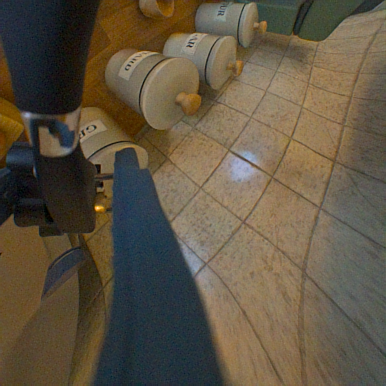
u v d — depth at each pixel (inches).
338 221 5.71
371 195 5.92
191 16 12.00
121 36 8.71
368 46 11.03
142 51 7.97
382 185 6.03
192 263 6.94
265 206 7.59
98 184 2.86
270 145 9.78
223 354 4.98
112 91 9.39
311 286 5.06
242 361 4.84
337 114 8.54
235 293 5.48
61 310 5.51
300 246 5.64
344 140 7.47
